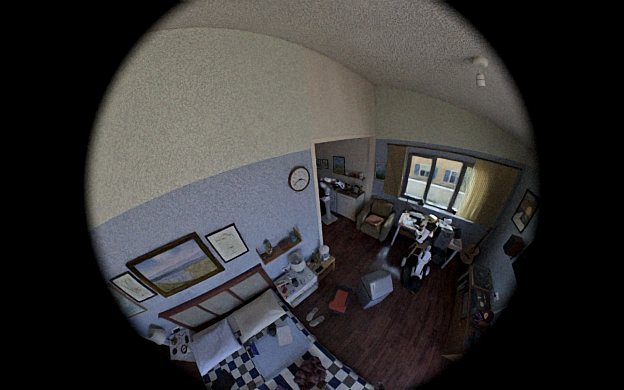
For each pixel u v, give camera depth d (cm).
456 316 61.6
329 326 123.6
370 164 295.1
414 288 134.0
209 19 27.5
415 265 170.6
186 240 71.6
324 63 116.7
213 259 90.1
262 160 107.8
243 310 104.7
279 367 52.2
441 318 79.9
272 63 81.9
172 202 62.3
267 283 145.4
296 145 128.1
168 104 44.2
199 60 45.4
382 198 301.7
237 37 53.1
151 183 48.7
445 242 104.7
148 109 35.1
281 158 120.5
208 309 86.6
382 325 108.6
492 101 39.4
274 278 157.7
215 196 86.5
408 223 209.9
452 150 144.3
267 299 122.5
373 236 266.3
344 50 90.7
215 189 85.4
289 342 78.5
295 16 42.7
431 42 33.3
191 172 69.5
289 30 60.8
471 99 65.7
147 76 25.2
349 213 350.7
